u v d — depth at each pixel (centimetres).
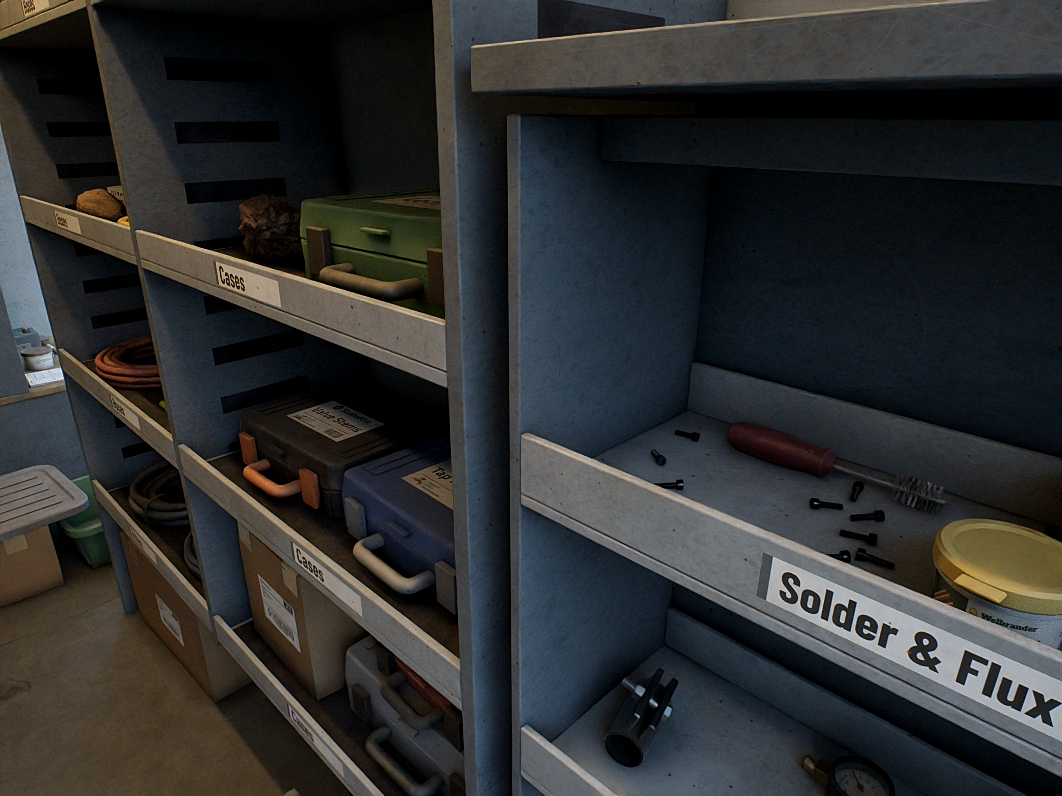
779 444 56.8
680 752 65.9
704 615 76.9
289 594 107.2
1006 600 34.6
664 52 34.3
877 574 44.0
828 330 58.9
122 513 156.8
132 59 93.5
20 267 267.8
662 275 59.7
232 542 123.5
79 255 156.8
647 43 34.8
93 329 162.9
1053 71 24.1
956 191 49.7
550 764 60.6
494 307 54.4
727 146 42.9
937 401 54.3
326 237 76.9
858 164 37.9
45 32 115.0
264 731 151.1
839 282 57.2
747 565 40.4
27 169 145.8
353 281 69.3
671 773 63.8
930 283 52.4
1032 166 32.6
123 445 174.5
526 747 62.6
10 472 220.4
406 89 102.6
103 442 171.0
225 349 113.4
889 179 52.5
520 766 64.4
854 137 37.7
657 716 62.9
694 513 42.1
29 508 195.2
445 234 50.9
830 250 57.0
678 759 65.2
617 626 70.6
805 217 57.7
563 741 67.1
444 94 47.1
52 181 149.5
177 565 145.2
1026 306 48.5
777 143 40.7
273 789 137.8
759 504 52.1
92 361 162.6
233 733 150.5
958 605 36.9
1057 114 44.5
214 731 150.9
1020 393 50.1
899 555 46.0
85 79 148.9
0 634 178.7
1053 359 48.2
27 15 109.1
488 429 57.6
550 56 39.2
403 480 91.8
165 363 107.2
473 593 61.8
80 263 157.4
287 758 144.7
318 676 109.8
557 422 54.6
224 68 102.1
